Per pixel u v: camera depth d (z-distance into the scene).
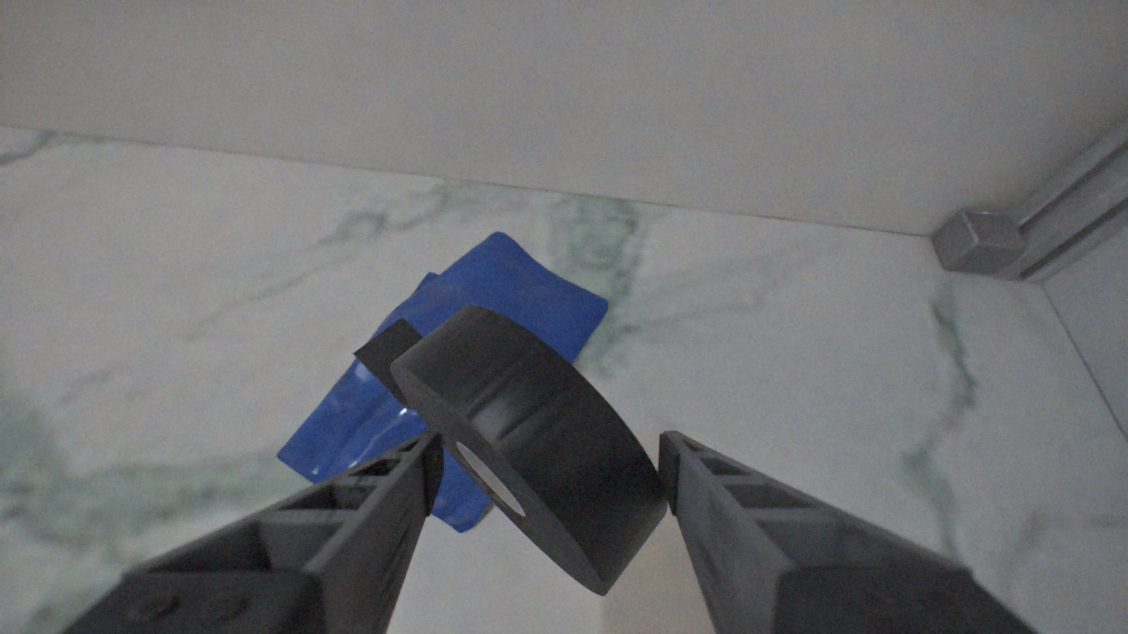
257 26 0.327
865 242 0.405
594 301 0.353
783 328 0.353
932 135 0.335
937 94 0.311
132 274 0.350
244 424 0.294
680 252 0.389
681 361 0.333
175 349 0.319
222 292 0.345
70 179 0.399
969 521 0.284
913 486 0.294
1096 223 0.339
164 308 0.336
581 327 0.339
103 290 0.341
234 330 0.329
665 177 0.393
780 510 0.079
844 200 0.391
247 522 0.074
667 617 0.250
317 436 0.275
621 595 0.254
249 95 0.374
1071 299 0.364
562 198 0.416
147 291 0.342
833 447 0.305
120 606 0.055
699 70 0.316
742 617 0.073
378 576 0.081
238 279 0.352
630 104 0.342
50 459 0.277
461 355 0.110
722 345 0.342
